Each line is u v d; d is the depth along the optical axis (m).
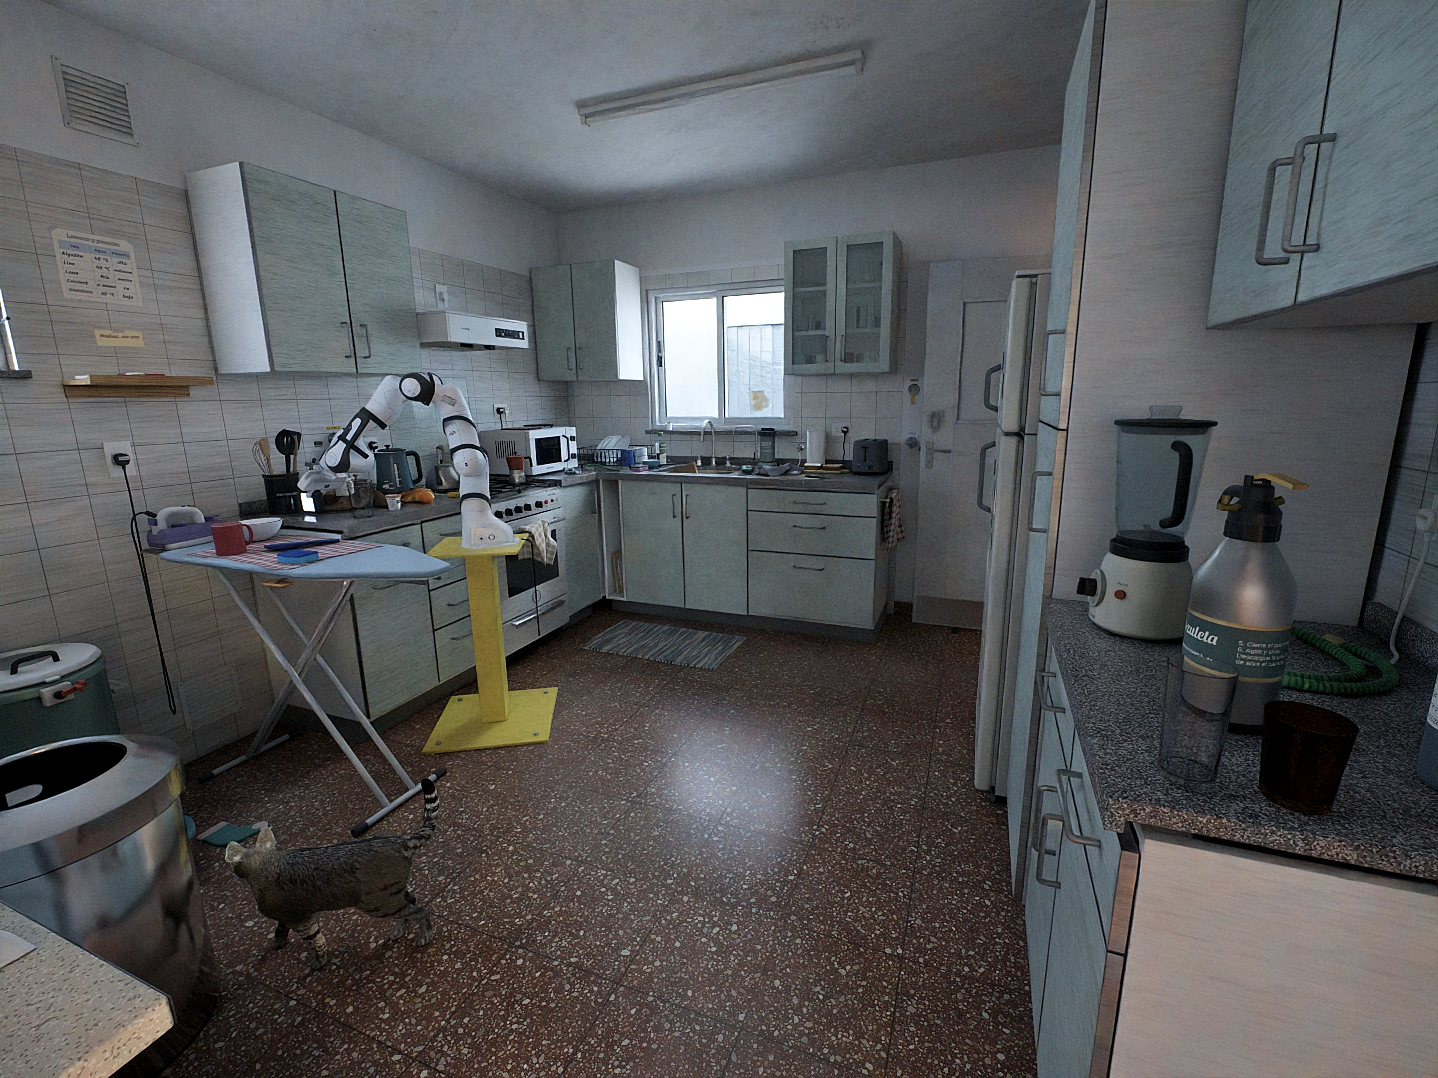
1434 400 1.066
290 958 1.545
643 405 4.263
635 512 3.777
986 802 2.107
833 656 3.300
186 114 2.254
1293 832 0.639
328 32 2.090
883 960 1.523
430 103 2.611
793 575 3.485
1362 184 0.704
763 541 3.511
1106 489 1.316
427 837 1.603
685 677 3.078
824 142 3.082
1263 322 1.046
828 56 2.286
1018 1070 1.268
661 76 2.422
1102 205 1.223
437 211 3.315
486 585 2.532
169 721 2.328
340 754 2.442
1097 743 0.806
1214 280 1.154
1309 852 0.637
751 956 1.539
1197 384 1.223
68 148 1.969
